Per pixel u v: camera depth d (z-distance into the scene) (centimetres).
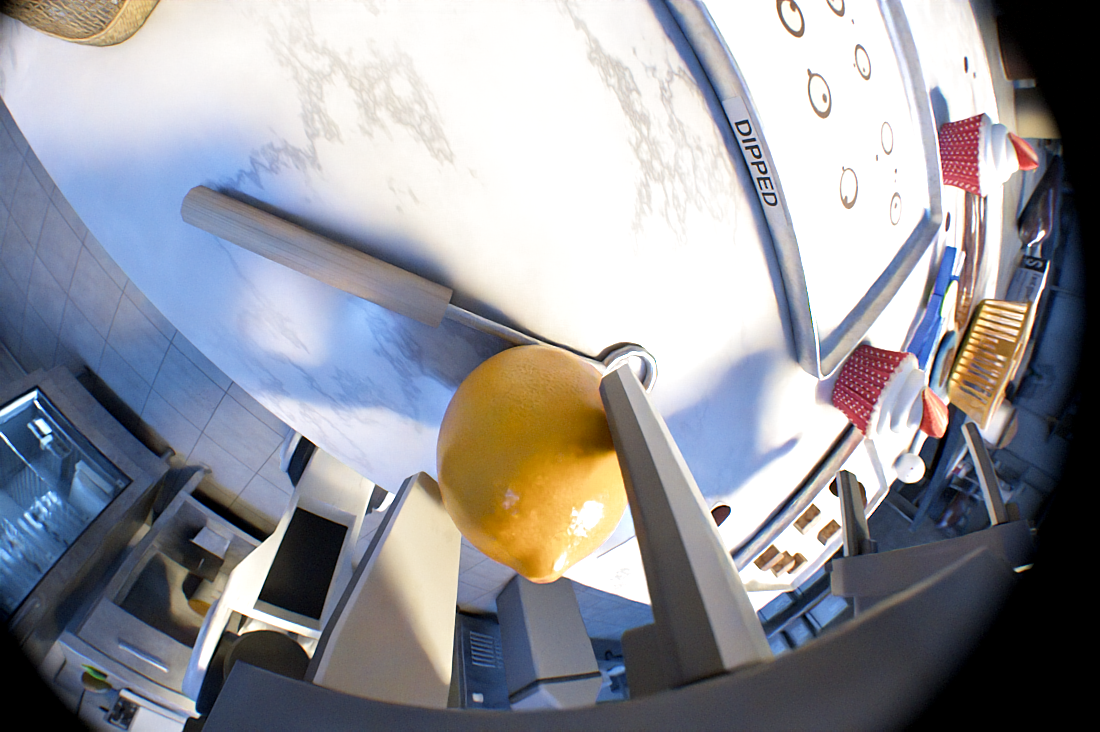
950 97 11.7
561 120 10.3
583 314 12.7
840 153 11.5
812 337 13.2
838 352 14.6
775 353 15.1
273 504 121.2
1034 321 68.5
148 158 8.3
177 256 9.6
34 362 80.7
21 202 60.7
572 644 120.6
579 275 12.1
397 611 5.5
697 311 13.4
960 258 14.7
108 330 86.3
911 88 10.5
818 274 13.5
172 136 8.2
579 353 13.2
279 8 7.6
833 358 14.6
